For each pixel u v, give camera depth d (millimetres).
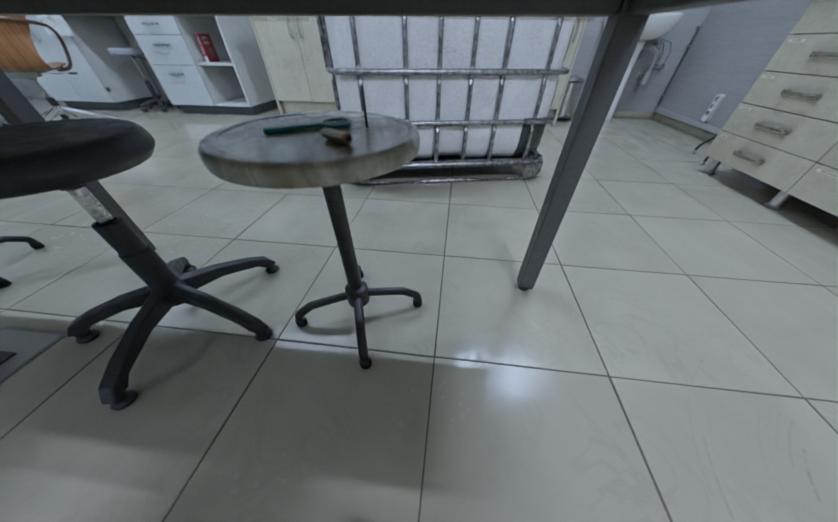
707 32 2378
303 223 1205
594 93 502
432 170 1717
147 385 636
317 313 808
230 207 1315
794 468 522
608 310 827
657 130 2567
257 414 588
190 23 2519
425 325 777
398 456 531
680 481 505
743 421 586
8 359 679
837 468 522
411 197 1416
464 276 942
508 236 1139
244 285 898
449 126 1390
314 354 702
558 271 966
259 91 2935
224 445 543
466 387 638
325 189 514
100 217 556
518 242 1105
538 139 1502
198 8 493
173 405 601
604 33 471
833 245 1108
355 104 1274
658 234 1161
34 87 3537
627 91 2830
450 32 1130
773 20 1875
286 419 581
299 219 1231
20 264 971
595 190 1503
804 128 1215
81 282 902
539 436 560
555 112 2593
